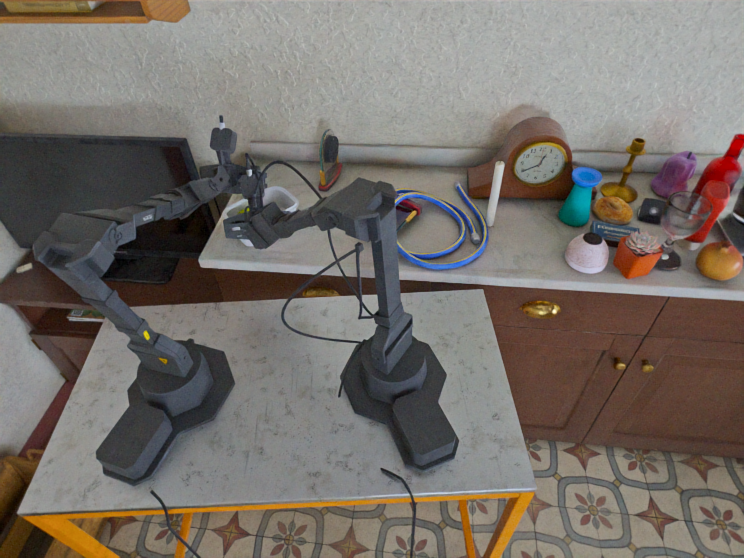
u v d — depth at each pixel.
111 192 1.431
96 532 1.599
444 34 1.238
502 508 1.641
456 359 1.027
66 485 0.871
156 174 1.362
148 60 1.386
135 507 0.840
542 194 1.325
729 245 1.066
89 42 1.369
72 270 0.654
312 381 1.003
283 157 1.537
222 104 1.455
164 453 0.897
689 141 1.358
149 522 1.656
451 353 1.038
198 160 1.612
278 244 1.263
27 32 1.371
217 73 1.388
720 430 1.536
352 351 1.052
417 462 0.858
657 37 1.183
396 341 0.895
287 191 1.313
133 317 0.793
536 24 1.195
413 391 0.939
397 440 0.896
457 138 1.439
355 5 1.215
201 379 0.951
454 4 1.186
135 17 1.104
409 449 0.865
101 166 1.366
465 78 1.311
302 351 1.058
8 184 1.459
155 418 0.899
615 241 1.191
